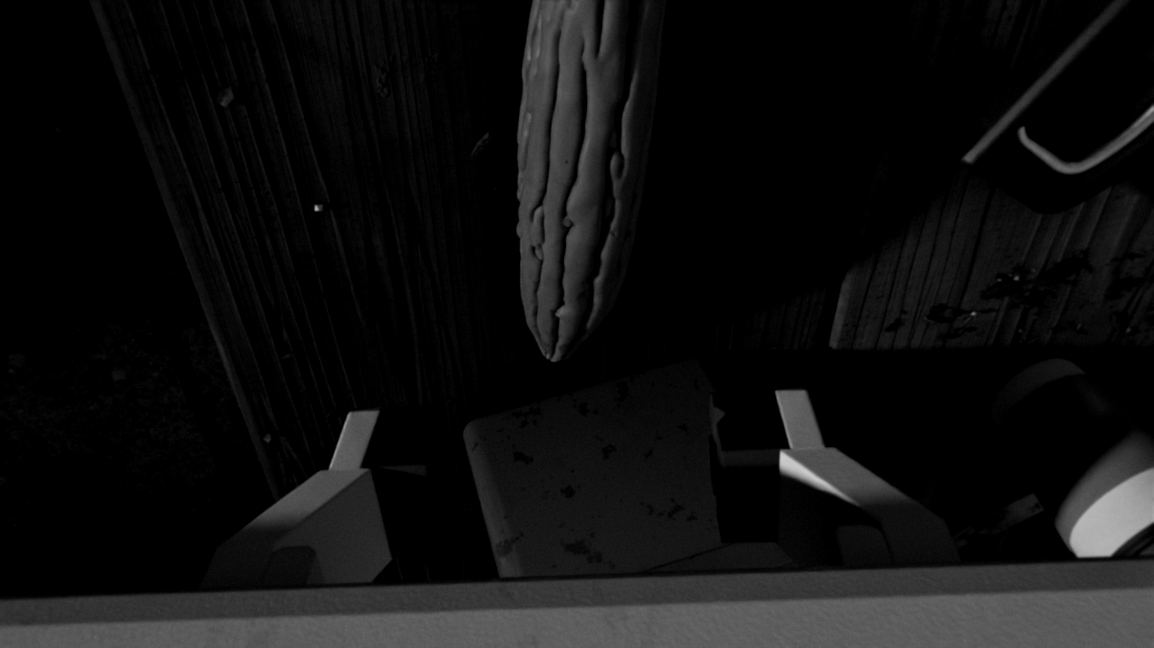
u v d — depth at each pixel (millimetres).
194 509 1554
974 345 437
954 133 349
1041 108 324
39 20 1011
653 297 362
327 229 304
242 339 323
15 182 1123
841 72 318
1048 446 428
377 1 261
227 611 111
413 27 268
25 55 1029
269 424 351
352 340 336
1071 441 421
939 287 403
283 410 349
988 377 457
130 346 1313
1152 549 383
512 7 272
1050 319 440
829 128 332
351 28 264
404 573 433
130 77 256
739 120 319
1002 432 457
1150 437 410
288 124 277
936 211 373
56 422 1363
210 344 1348
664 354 384
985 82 337
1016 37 328
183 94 263
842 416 445
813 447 140
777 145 330
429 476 146
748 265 365
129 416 1392
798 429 144
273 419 350
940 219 377
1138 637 97
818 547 139
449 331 346
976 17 318
